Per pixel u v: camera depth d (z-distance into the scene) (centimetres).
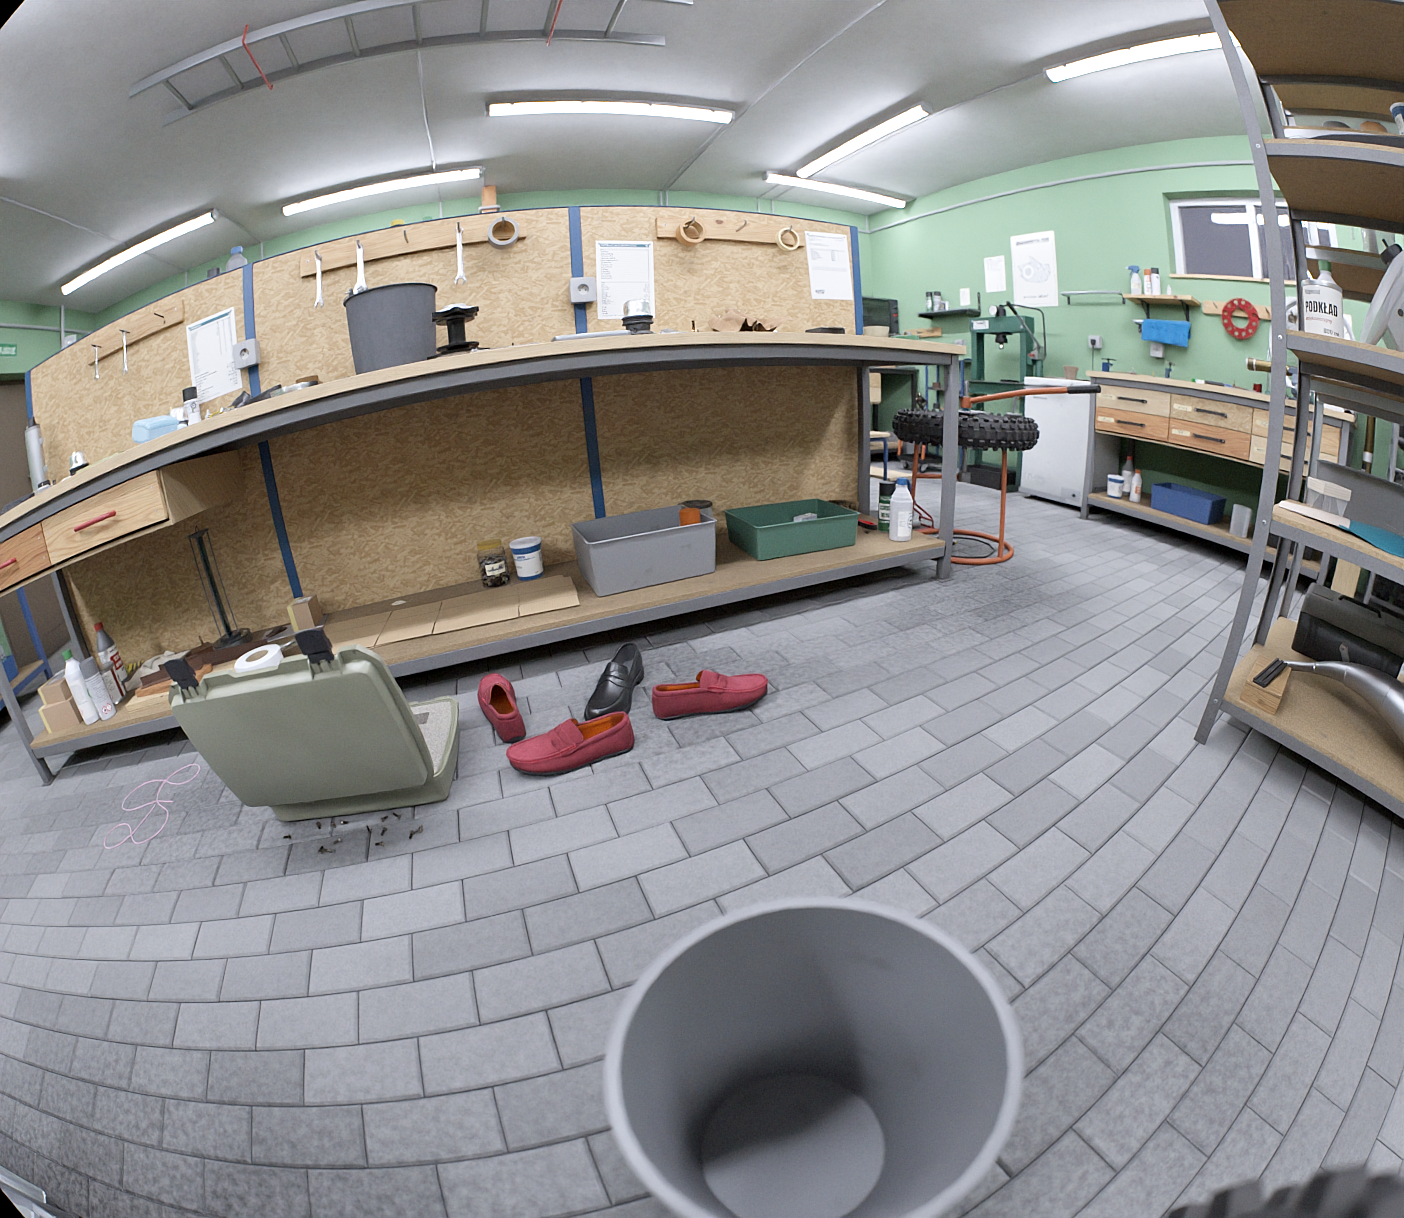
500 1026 55.9
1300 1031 28.7
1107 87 145.0
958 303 394.0
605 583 156.6
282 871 76.3
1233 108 106.5
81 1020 26.8
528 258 153.2
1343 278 60.4
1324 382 69.1
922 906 72.5
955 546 238.2
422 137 209.2
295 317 126.8
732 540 199.4
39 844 56.1
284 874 76.1
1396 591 119.6
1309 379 72.6
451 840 89.7
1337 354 46.6
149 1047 32.0
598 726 116.5
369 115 165.7
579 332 169.6
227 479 122.9
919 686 131.6
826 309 202.0
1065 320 306.8
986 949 63.3
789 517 209.6
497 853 87.3
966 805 91.5
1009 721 113.8
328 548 158.4
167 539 127.4
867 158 310.8
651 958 68.0
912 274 430.0
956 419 174.7
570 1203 33.7
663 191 377.5
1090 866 72.1
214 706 63.5
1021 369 327.3
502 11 118.4
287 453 141.5
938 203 369.6
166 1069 30.4
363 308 113.1
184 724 62.5
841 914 37.7
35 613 165.1
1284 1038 29.7
